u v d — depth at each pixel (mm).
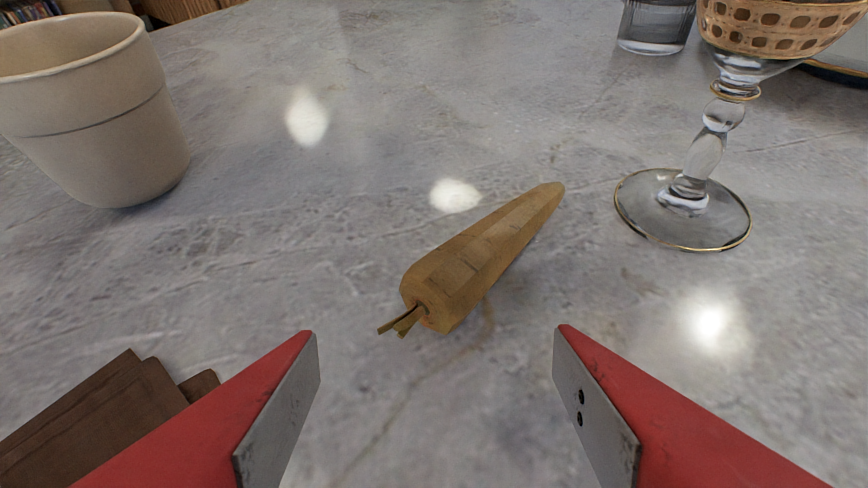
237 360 186
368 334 192
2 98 191
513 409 166
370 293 209
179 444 82
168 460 77
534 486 146
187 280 220
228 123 334
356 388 175
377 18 490
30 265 233
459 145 297
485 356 182
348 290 211
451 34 444
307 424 165
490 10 491
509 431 160
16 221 260
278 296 210
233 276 221
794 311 191
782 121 300
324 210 255
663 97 331
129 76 215
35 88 191
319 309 203
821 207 237
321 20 494
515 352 183
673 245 218
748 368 173
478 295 183
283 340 192
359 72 389
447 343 187
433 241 232
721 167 266
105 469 75
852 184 249
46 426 167
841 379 168
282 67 405
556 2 501
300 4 540
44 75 189
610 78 358
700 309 194
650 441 81
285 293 211
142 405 169
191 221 253
